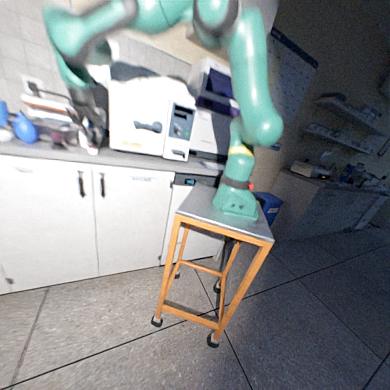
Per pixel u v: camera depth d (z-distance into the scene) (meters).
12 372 0.675
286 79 1.517
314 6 1.300
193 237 1.223
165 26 0.447
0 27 0.767
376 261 2.252
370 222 3.779
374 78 2.000
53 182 0.684
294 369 0.913
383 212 3.595
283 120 1.743
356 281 1.752
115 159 0.711
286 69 1.468
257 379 0.838
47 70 0.891
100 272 1.025
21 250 0.766
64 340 0.798
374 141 2.773
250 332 1.034
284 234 2.058
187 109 0.791
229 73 0.981
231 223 0.593
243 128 0.549
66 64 0.503
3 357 0.705
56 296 0.960
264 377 0.851
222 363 0.862
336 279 1.703
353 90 1.954
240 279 1.401
